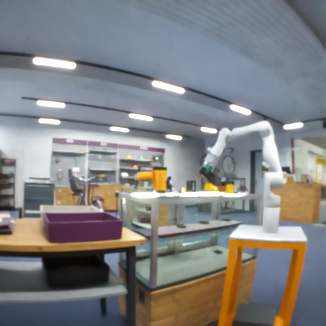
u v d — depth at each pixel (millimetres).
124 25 2334
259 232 1135
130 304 1053
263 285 1932
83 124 6939
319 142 6656
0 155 5589
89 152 6986
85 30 2384
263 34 1951
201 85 4084
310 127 5469
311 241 3240
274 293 1715
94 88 3685
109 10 2030
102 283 1121
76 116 6451
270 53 2303
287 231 1102
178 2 1651
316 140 6388
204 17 1841
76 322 1312
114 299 1755
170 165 8561
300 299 1498
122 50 2928
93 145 7032
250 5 1542
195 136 9134
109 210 6884
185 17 1872
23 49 2602
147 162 8028
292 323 1198
